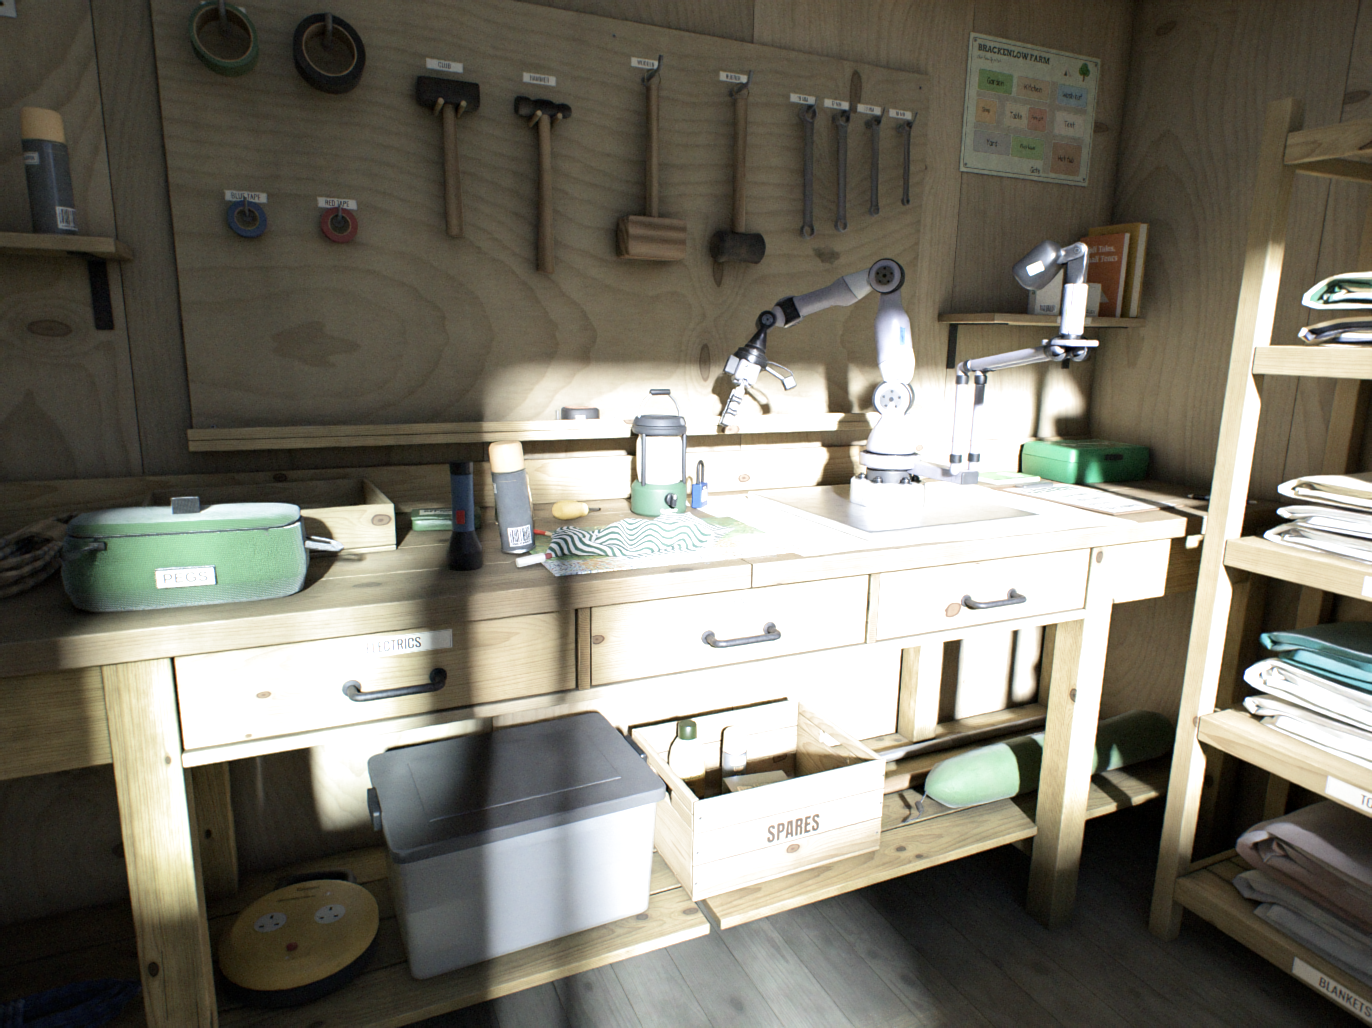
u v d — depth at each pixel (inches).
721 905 61.74
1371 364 54.69
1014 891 77.42
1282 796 75.05
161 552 40.51
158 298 55.54
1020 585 63.19
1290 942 62.54
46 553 45.09
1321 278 71.12
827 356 76.97
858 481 66.45
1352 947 59.96
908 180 75.16
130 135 53.30
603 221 66.16
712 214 69.78
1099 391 91.43
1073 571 65.28
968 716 94.07
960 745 87.18
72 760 39.52
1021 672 96.26
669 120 66.80
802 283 74.48
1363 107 67.54
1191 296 81.43
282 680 42.75
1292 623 75.10
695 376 71.92
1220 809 79.42
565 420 64.16
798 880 64.75
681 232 65.99
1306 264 72.09
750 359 66.26
